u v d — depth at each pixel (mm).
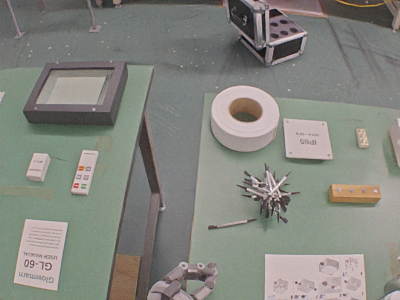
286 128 806
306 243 663
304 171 758
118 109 865
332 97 1960
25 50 2276
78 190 721
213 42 2240
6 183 743
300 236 672
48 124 843
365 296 591
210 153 787
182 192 1618
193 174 1672
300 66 2110
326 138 790
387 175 748
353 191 700
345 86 2016
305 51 2199
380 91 2002
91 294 607
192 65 2109
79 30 2371
